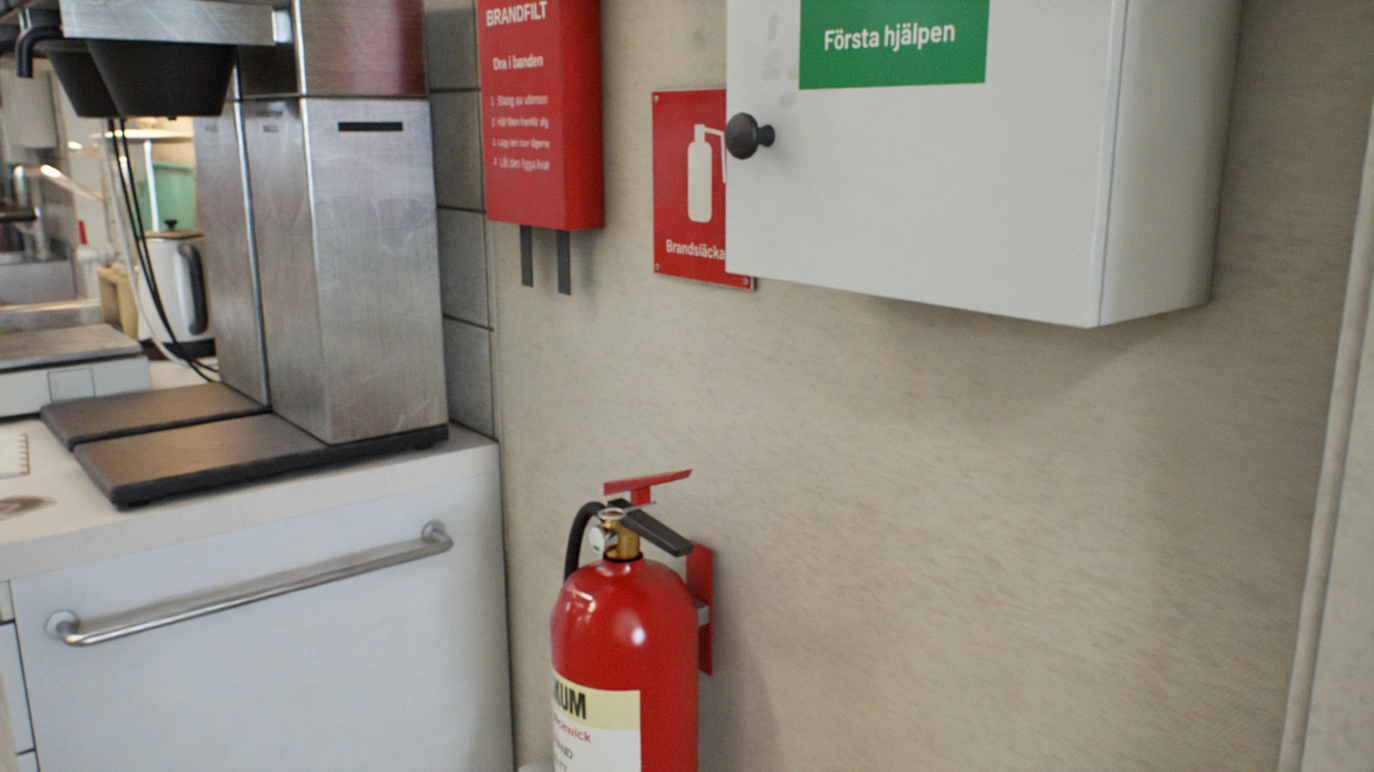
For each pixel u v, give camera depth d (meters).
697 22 1.000
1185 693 0.719
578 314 1.235
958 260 0.644
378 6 1.248
